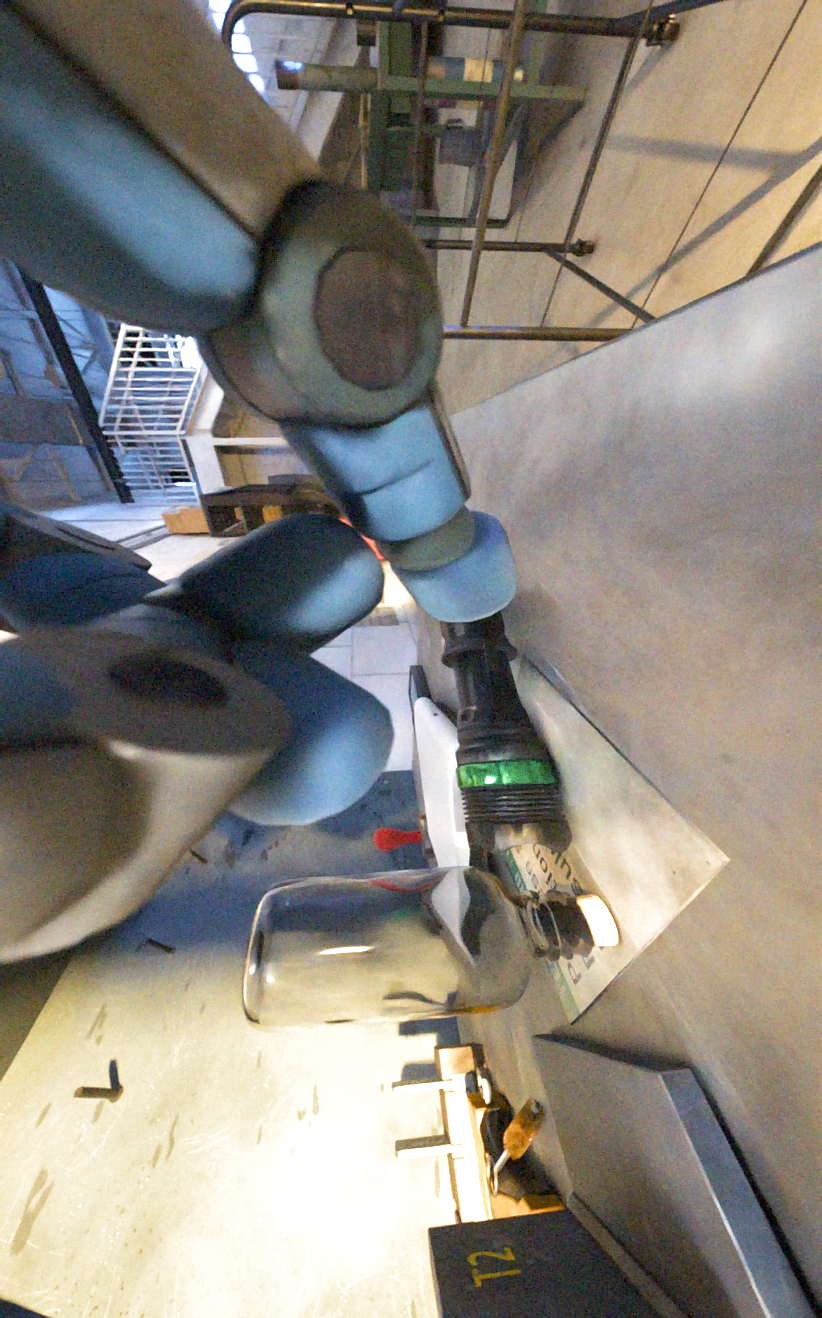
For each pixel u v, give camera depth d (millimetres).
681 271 1117
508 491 175
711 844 78
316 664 52
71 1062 370
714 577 75
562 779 138
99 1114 340
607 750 110
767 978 69
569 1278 98
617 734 107
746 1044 74
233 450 5795
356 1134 330
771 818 67
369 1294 267
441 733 233
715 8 972
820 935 60
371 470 50
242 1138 328
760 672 67
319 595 53
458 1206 231
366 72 1438
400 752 792
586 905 115
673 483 83
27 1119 338
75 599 50
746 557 68
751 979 72
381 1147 324
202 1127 334
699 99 1030
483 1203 215
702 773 80
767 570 65
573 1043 131
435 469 53
